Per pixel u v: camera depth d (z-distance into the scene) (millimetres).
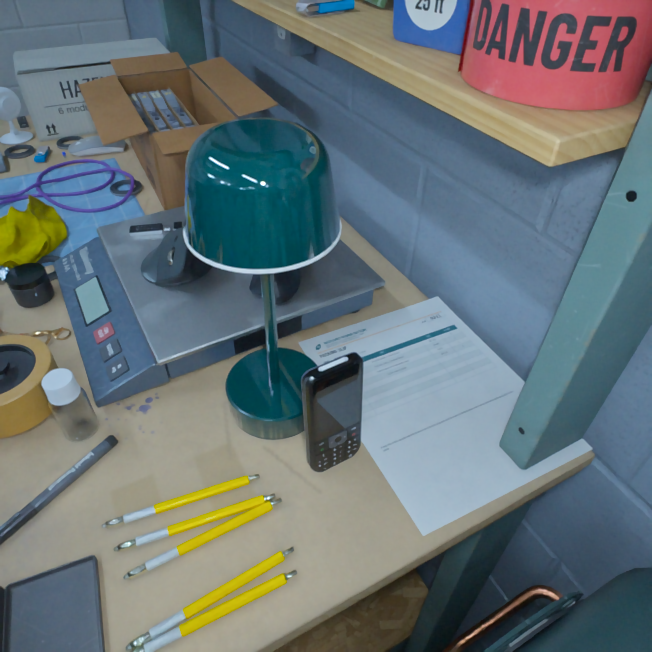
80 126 1106
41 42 2045
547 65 308
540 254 560
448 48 412
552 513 678
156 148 804
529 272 582
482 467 517
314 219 373
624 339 420
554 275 552
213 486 488
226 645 397
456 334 663
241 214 352
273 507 477
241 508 474
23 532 460
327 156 377
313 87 902
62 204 881
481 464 520
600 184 471
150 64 1032
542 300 578
